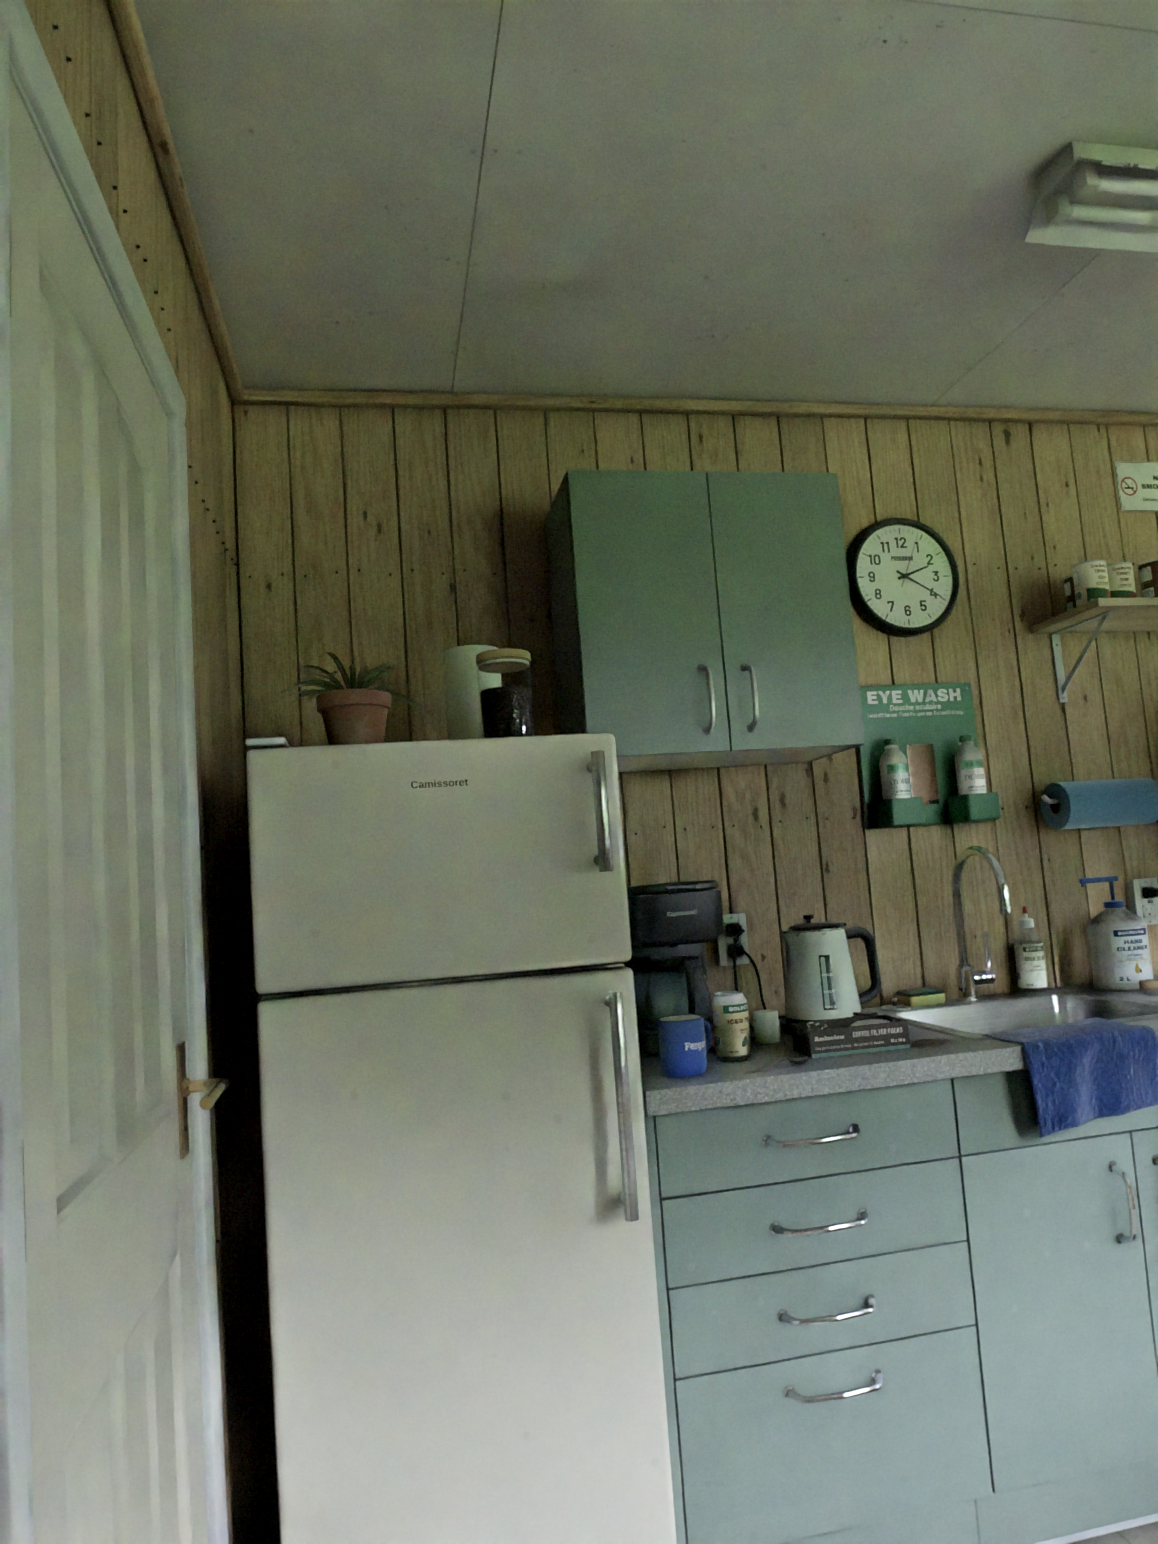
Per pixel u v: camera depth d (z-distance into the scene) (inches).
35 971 33.00
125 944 44.52
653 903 78.58
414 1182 59.93
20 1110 29.54
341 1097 59.66
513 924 62.80
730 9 53.15
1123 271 80.48
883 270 78.16
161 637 55.37
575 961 63.33
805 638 84.72
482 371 89.16
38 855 33.90
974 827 99.05
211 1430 54.85
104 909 41.98
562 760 64.57
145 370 54.62
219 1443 55.56
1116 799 95.99
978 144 64.77
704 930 79.10
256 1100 82.26
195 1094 56.63
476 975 65.30
